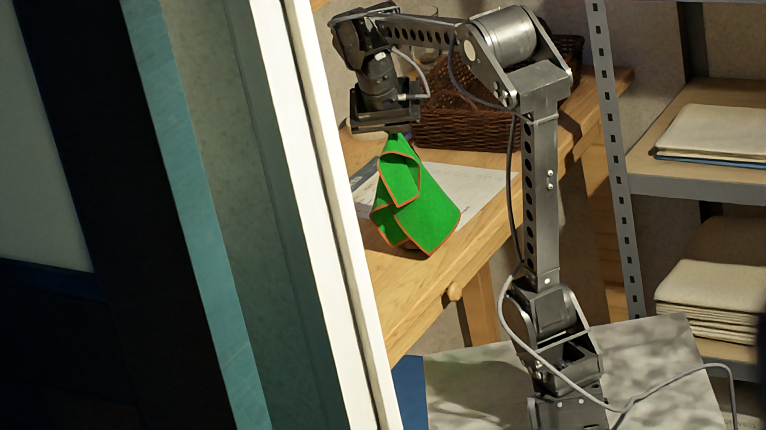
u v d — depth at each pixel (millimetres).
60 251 1516
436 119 2971
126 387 1532
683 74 3161
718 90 3068
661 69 3180
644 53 3181
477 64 1991
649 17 3137
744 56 3078
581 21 3215
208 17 1500
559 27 3247
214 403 1474
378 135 3098
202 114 1563
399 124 2495
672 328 2378
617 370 2310
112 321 1494
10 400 1661
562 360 2223
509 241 3574
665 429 2171
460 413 2288
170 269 1416
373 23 2296
